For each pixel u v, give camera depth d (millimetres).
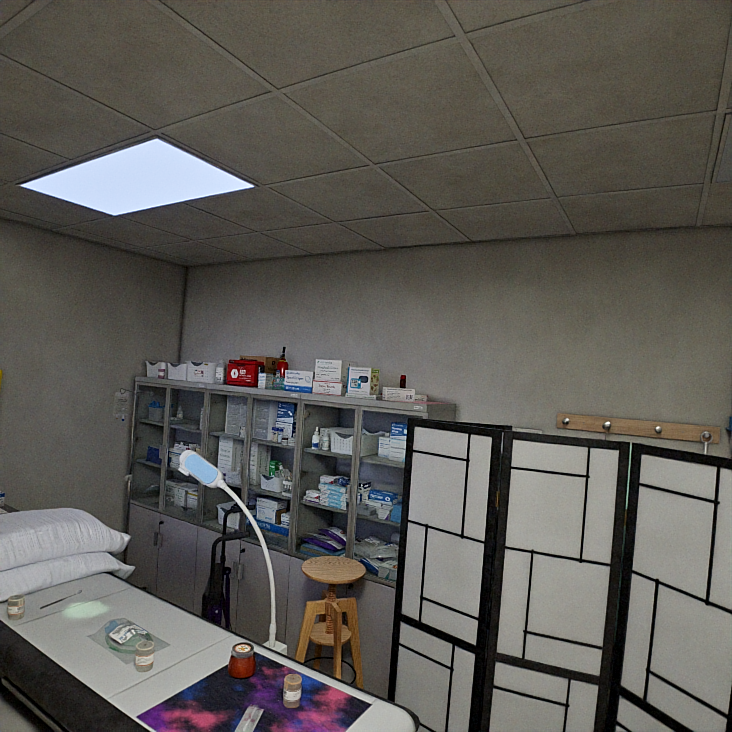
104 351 3788
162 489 3756
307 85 1476
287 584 3093
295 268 3770
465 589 1896
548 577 1753
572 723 1691
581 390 2690
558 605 1735
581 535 1717
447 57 1301
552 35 1177
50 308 3423
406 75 1398
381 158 1966
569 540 1733
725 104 1373
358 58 1333
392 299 3326
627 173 1912
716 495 1392
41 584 1939
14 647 1560
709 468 1425
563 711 1706
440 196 2334
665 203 2177
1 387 3172
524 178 2051
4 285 3158
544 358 2802
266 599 3174
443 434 2007
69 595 1953
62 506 3548
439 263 3166
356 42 1266
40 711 1405
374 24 1192
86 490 3703
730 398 2331
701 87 1314
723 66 1213
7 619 1715
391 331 3317
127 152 2021
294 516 3093
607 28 1131
